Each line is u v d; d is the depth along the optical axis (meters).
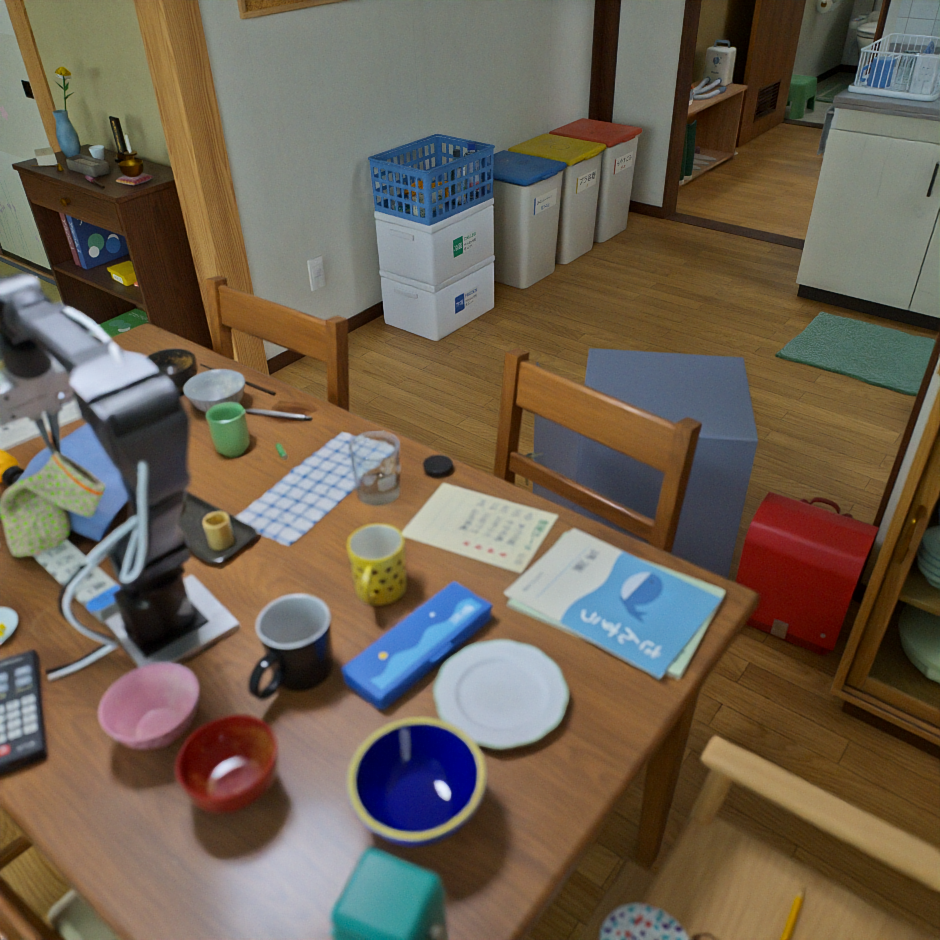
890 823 1.670
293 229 3.009
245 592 1.239
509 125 3.783
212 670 1.122
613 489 1.983
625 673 1.102
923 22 3.285
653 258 3.969
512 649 1.120
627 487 1.973
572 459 2.028
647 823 1.533
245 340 3.003
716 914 1.028
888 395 2.950
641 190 4.384
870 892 1.562
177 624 1.144
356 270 3.337
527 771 0.989
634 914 1.021
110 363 0.890
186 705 1.046
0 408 1.102
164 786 0.983
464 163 3.085
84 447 1.417
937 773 1.757
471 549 1.303
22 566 1.295
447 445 2.762
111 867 0.906
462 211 3.181
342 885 0.884
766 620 2.029
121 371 0.884
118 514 1.392
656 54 3.994
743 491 1.924
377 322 3.494
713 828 1.118
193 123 2.542
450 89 3.395
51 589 1.253
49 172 2.856
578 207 3.815
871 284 3.325
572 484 1.547
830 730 1.848
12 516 1.312
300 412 1.632
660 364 2.115
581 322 3.453
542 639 1.153
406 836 0.854
